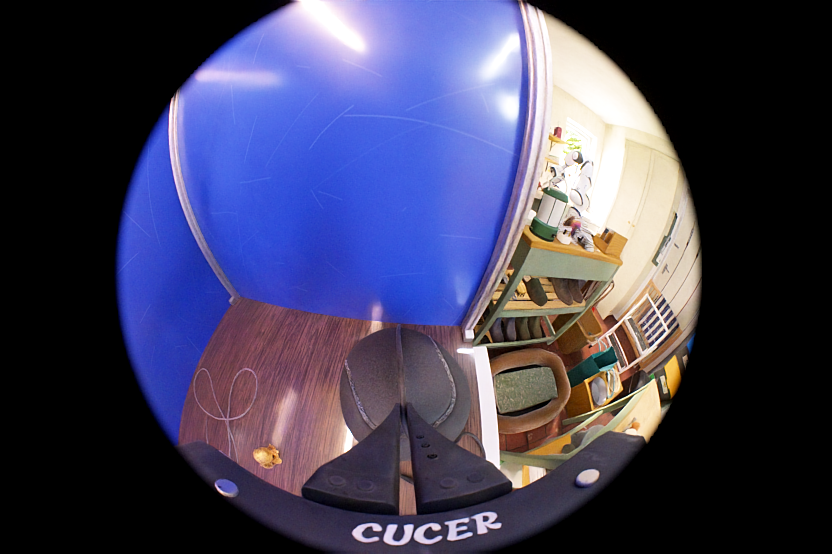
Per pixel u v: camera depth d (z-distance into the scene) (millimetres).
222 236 210
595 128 742
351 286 274
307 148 133
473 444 157
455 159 141
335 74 79
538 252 471
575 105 677
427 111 111
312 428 165
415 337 192
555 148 1215
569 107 745
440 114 112
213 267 252
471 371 259
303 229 204
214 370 173
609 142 696
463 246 210
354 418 114
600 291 568
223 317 287
